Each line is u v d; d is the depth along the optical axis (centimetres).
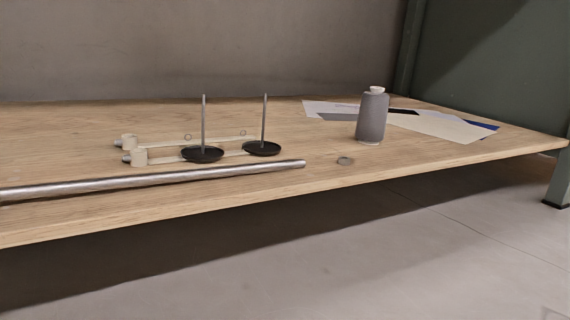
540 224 92.0
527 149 87.5
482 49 119.7
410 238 80.2
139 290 58.2
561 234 88.0
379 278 66.2
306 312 56.8
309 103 113.6
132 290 58.0
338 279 65.0
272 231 78.1
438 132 92.7
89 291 57.0
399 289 63.8
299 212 87.0
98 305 54.5
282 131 81.5
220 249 70.4
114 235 71.7
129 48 101.6
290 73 129.9
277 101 112.6
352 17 135.4
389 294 62.4
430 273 68.9
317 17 128.1
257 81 124.5
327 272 66.5
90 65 98.2
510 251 78.7
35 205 42.9
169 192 48.9
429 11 134.9
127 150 62.2
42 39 91.2
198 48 111.0
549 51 103.7
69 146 61.7
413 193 103.3
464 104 126.9
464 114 118.9
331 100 121.9
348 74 143.1
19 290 56.0
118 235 71.8
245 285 61.4
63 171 52.2
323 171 60.9
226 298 58.1
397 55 152.9
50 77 94.6
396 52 152.0
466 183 114.1
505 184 116.2
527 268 73.2
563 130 102.7
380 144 78.6
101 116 80.4
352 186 104.3
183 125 79.3
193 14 107.1
